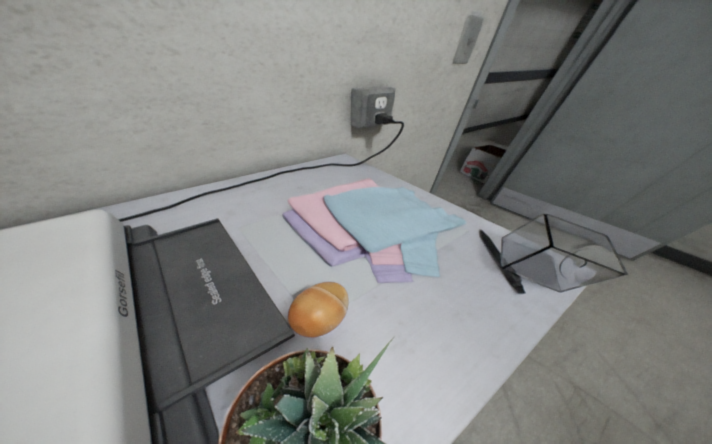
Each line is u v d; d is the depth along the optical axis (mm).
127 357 171
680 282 1297
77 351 157
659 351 993
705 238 1285
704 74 922
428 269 315
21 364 150
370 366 123
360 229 328
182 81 364
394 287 293
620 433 776
